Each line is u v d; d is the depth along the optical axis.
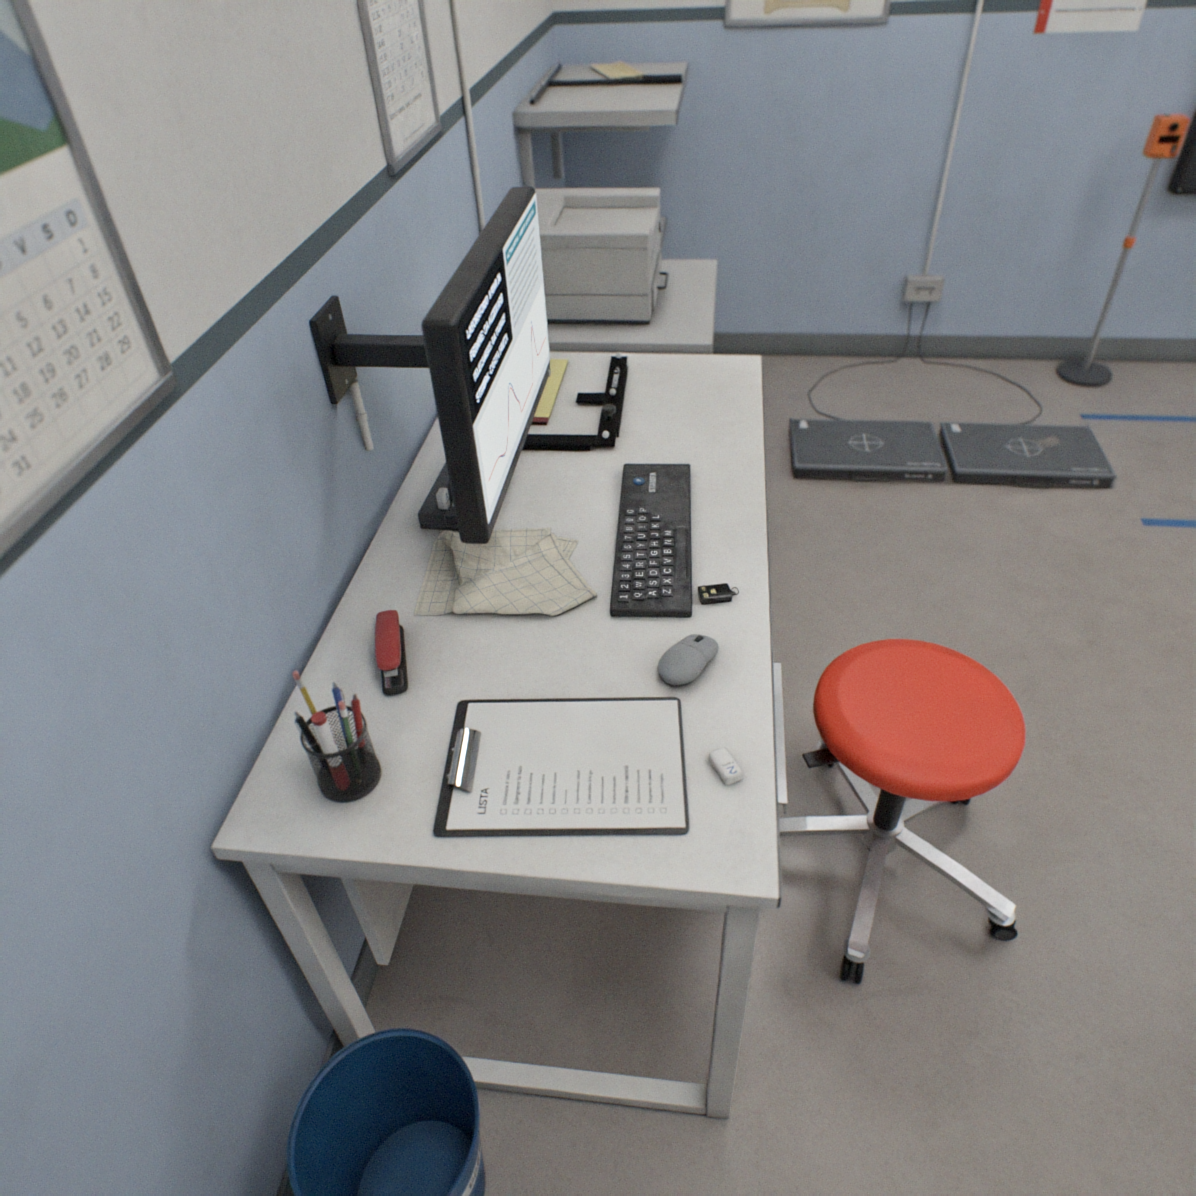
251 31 1.125
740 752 1.168
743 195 3.303
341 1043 1.558
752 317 3.606
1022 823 1.920
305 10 1.263
